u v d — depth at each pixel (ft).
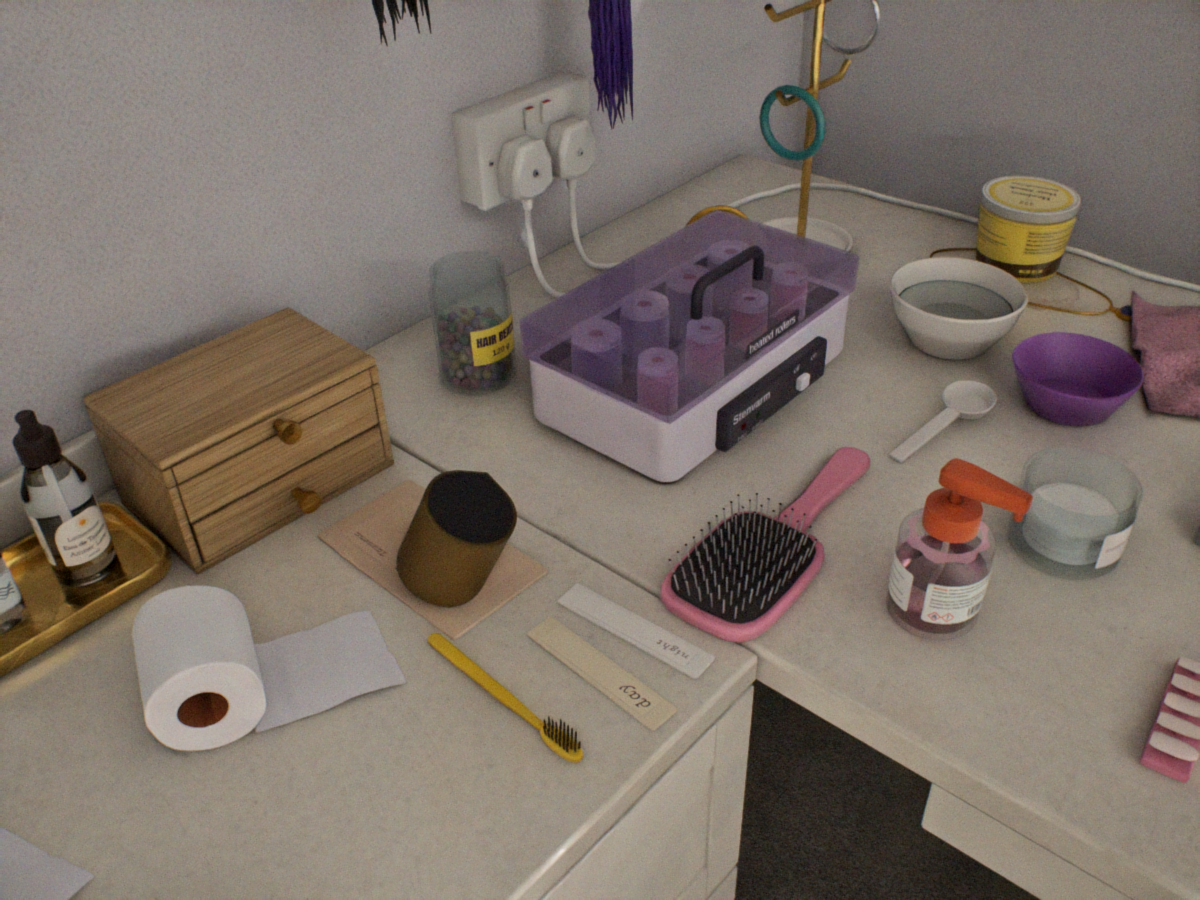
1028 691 2.090
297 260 2.892
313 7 2.633
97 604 2.293
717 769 2.271
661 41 3.686
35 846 1.871
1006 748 1.985
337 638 2.244
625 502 2.587
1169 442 2.714
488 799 1.932
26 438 2.184
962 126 4.062
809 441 2.761
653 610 2.298
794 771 4.925
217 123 2.559
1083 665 2.138
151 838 1.881
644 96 3.731
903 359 3.058
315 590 2.375
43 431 2.210
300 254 2.892
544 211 3.569
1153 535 2.438
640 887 2.226
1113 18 3.524
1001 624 2.234
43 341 2.438
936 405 2.873
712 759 2.225
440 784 1.960
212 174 2.602
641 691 2.112
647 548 2.455
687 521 2.526
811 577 2.328
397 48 2.871
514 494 2.623
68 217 2.372
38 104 2.229
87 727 2.082
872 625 2.244
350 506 2.604
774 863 4.554
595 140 3.625
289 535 2.525
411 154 3.049
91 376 2.563
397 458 2.752
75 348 2.504
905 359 3.058
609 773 1.970
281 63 2.627
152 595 2.375
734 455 2.723
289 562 2.450
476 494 2.255
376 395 2.592
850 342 3.138
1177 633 2.197
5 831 1.893
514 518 2.254
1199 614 2.237
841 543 2.449
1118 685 2.094
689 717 2.068
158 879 1.816
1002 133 3.970
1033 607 2.270
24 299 2.367
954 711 2.058
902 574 2.161
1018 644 2.189
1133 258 3.862
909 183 4.327
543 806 1.917
